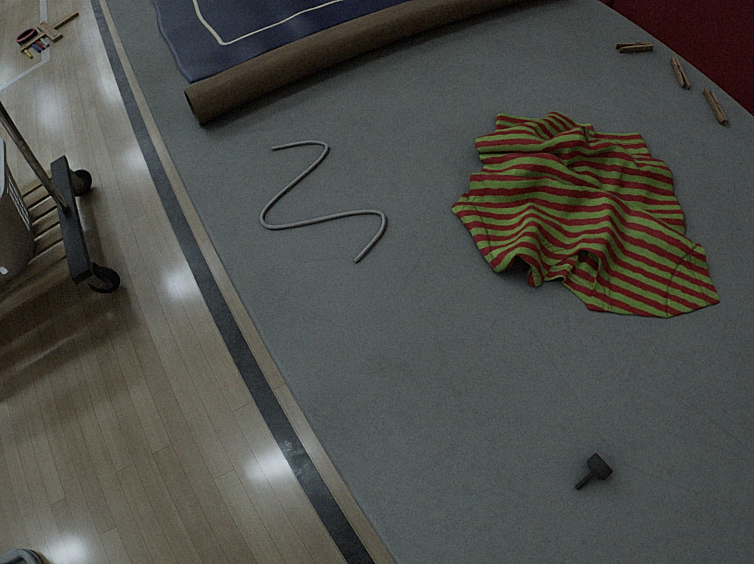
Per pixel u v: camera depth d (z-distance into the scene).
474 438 0.421
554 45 0.701
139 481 1.118
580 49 0.696
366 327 0.481
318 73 0.683
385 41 0.686
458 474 0.406
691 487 0.375
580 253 0.504
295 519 1.066
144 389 1.244
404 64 0.683
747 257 0.492
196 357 1.285
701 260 0.478
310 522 1.062
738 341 0.441
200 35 0.769
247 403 1.216
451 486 0.401
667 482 0.381
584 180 0.531
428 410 0.437
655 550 0.351
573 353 0.453
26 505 1.074
